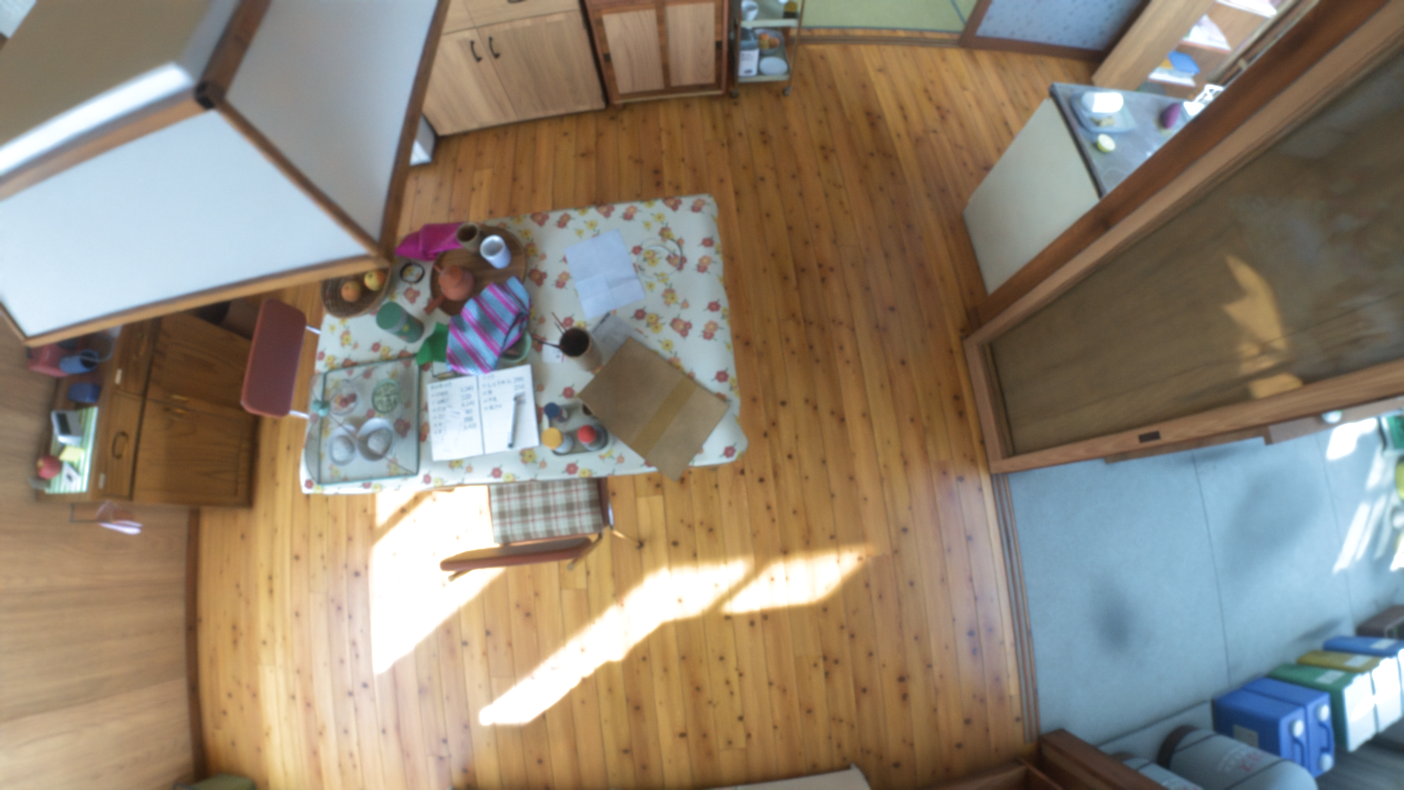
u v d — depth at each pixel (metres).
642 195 2.188
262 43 0.273
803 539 1.799
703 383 1.226
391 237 0.366
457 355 1.208
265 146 0.272
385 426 1.163
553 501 1.355
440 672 1.647
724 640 1.701
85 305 0.332
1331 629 1.614
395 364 1.167
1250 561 1.729
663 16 1.814
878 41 2.493
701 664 1.677
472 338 1.214
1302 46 0.573
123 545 1.378
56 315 0.331
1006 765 1.541
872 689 1.648
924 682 1.651
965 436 1.900
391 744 1.560
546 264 1.318
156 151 0.255
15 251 0.272
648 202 1.370
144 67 0.215
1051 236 1.588
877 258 2.108
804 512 1.825
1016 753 1.562
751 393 1.946
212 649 1.617
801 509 1.828
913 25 2.546
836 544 1.793
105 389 1.167
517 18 1.696
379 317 1.149
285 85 0.290
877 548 1.788
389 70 0.382
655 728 1.612
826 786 1.415
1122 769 1.208
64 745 0.955
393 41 0.387
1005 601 1.726
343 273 0.364
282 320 1.252
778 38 2.291
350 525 1.789
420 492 1.831
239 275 0.348
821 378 1.962
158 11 0.233
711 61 2.098
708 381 1.225
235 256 0.333
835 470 1.867
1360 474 1.823
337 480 1.136
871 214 2.168
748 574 1.765
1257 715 1.344
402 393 1.220
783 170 2.228
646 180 2.210
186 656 1.548
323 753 1.531
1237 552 1.743
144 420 1.308
